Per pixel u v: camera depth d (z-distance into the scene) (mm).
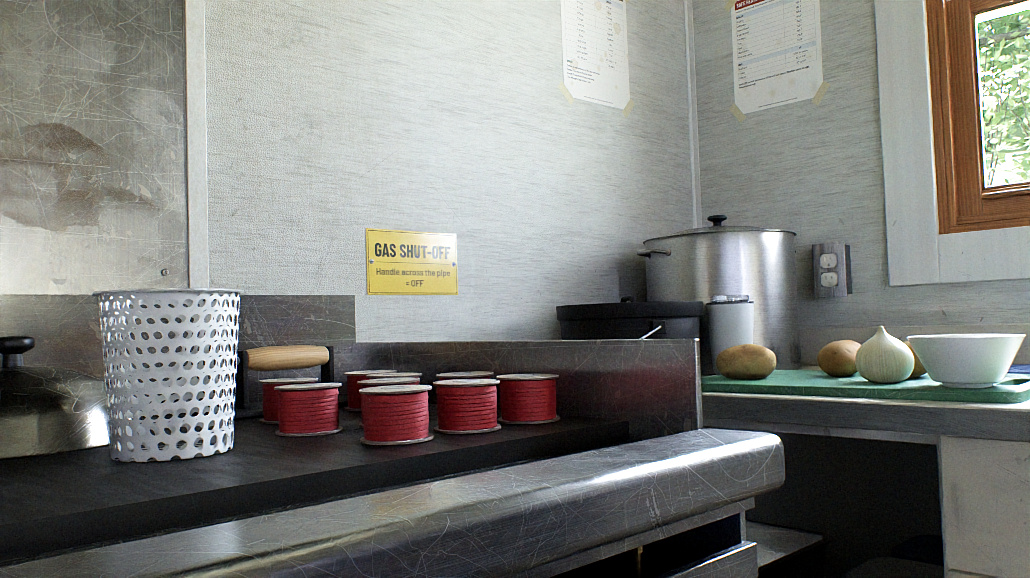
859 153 1664
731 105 1888
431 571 417
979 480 913
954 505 933
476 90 1494
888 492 1586
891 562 1348
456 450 642
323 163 1266
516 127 1560
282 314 1099
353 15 1320
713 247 1515
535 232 1579
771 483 651
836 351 1197
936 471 1521
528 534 465
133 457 623
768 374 1214
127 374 623
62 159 1012
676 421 748
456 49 1467
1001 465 897
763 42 1827
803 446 1717
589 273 1681
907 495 1559
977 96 1527
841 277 1645
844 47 1689
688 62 1968
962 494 926
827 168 1715
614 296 1732
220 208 1149
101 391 754
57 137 1009
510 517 456
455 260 1435
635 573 666
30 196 985
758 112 1836
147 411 621
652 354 768
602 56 1748
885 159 1610
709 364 1511
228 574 346
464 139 1468
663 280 1581
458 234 1446
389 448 657
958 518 929
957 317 1525
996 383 1019
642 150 1828
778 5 1800
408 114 1385
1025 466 880
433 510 432
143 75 1085
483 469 653
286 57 1233
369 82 1334
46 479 565
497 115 1527
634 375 784
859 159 1664
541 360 880
